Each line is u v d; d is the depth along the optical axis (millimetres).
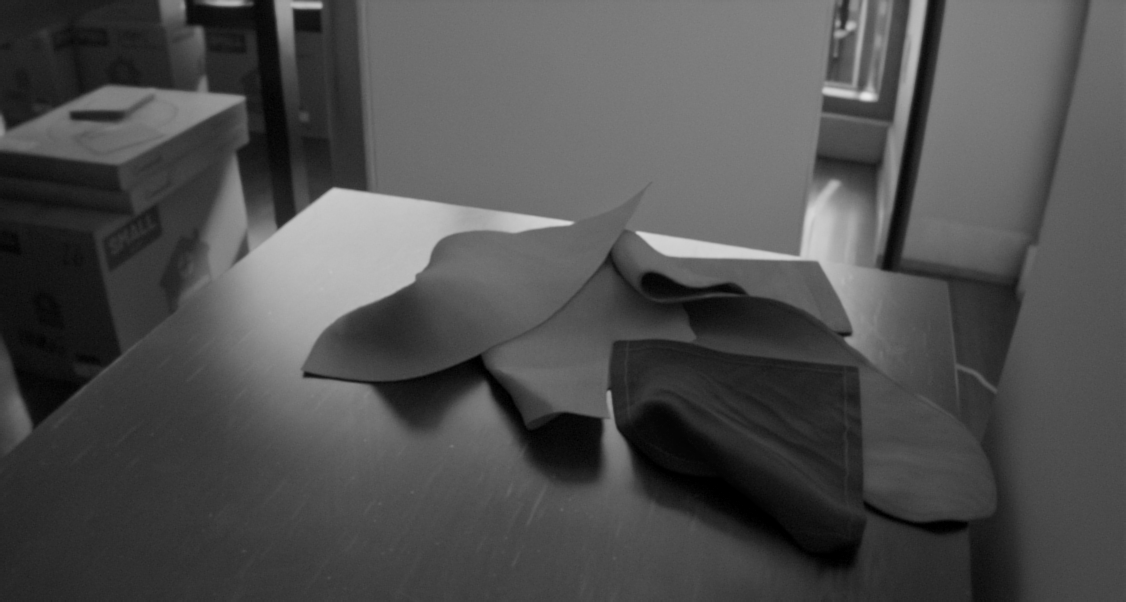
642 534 392
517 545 385
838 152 2627
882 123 2556
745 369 496
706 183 1659
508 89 1430
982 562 473
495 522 397
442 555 378
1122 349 315
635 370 492
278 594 355
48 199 1486
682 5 1473
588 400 456
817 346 508
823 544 377
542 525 396
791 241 1803
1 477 403
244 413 457
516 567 374
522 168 1505
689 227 1691
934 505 399
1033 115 1831
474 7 1346
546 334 518
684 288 541
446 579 367
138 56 2725
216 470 418
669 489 417
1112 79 367
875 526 396
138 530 380
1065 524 345
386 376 485
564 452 439
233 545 377
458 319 497
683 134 1592
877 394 478
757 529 395
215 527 386
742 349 515
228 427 447
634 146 1566
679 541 388
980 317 1865
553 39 1419
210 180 1682
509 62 1409
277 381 482
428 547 382
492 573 370
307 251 612
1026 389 453
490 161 1477
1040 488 392
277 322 533
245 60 2621
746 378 488
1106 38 381
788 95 1637
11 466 410
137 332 1540
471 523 396
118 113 1605
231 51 2620
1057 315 415
